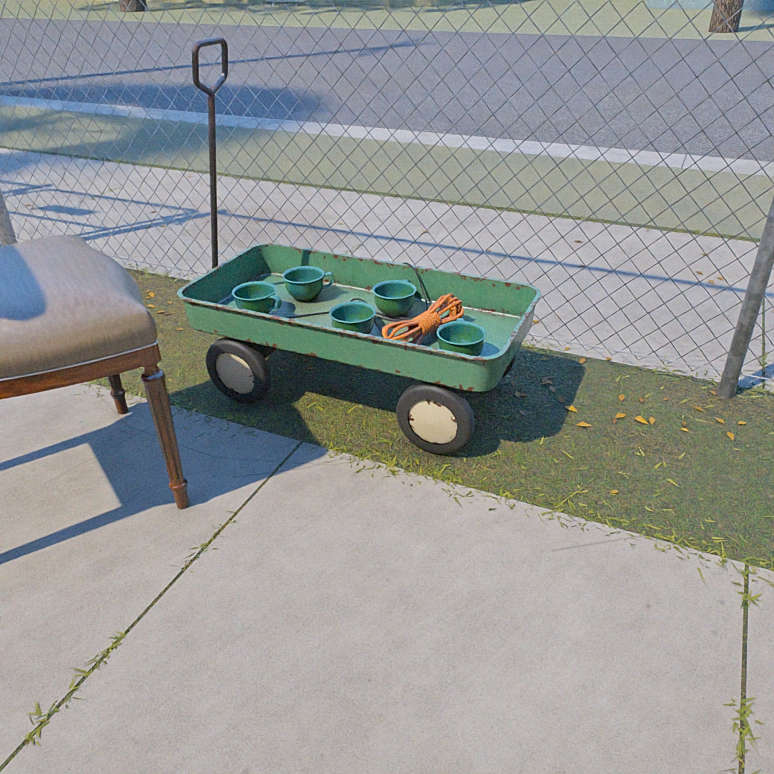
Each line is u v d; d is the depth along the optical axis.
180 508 1.492
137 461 1.637
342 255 1.935
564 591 1.291
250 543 1.406
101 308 1.218
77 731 1.072
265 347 1.861
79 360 1.213
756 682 1.127
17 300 1.198
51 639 1.216
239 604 1.275
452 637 1.208
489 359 1.441
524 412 1.781
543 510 1.477
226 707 1.102
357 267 1.931
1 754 1.042
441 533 1.423
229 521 1.462
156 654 1.187
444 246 2.784
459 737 1.056
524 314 1.610
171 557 1.376
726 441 1.674
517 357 2.028
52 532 1.440
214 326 1.726
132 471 1.605
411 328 1.667
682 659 1.165
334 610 1.261
